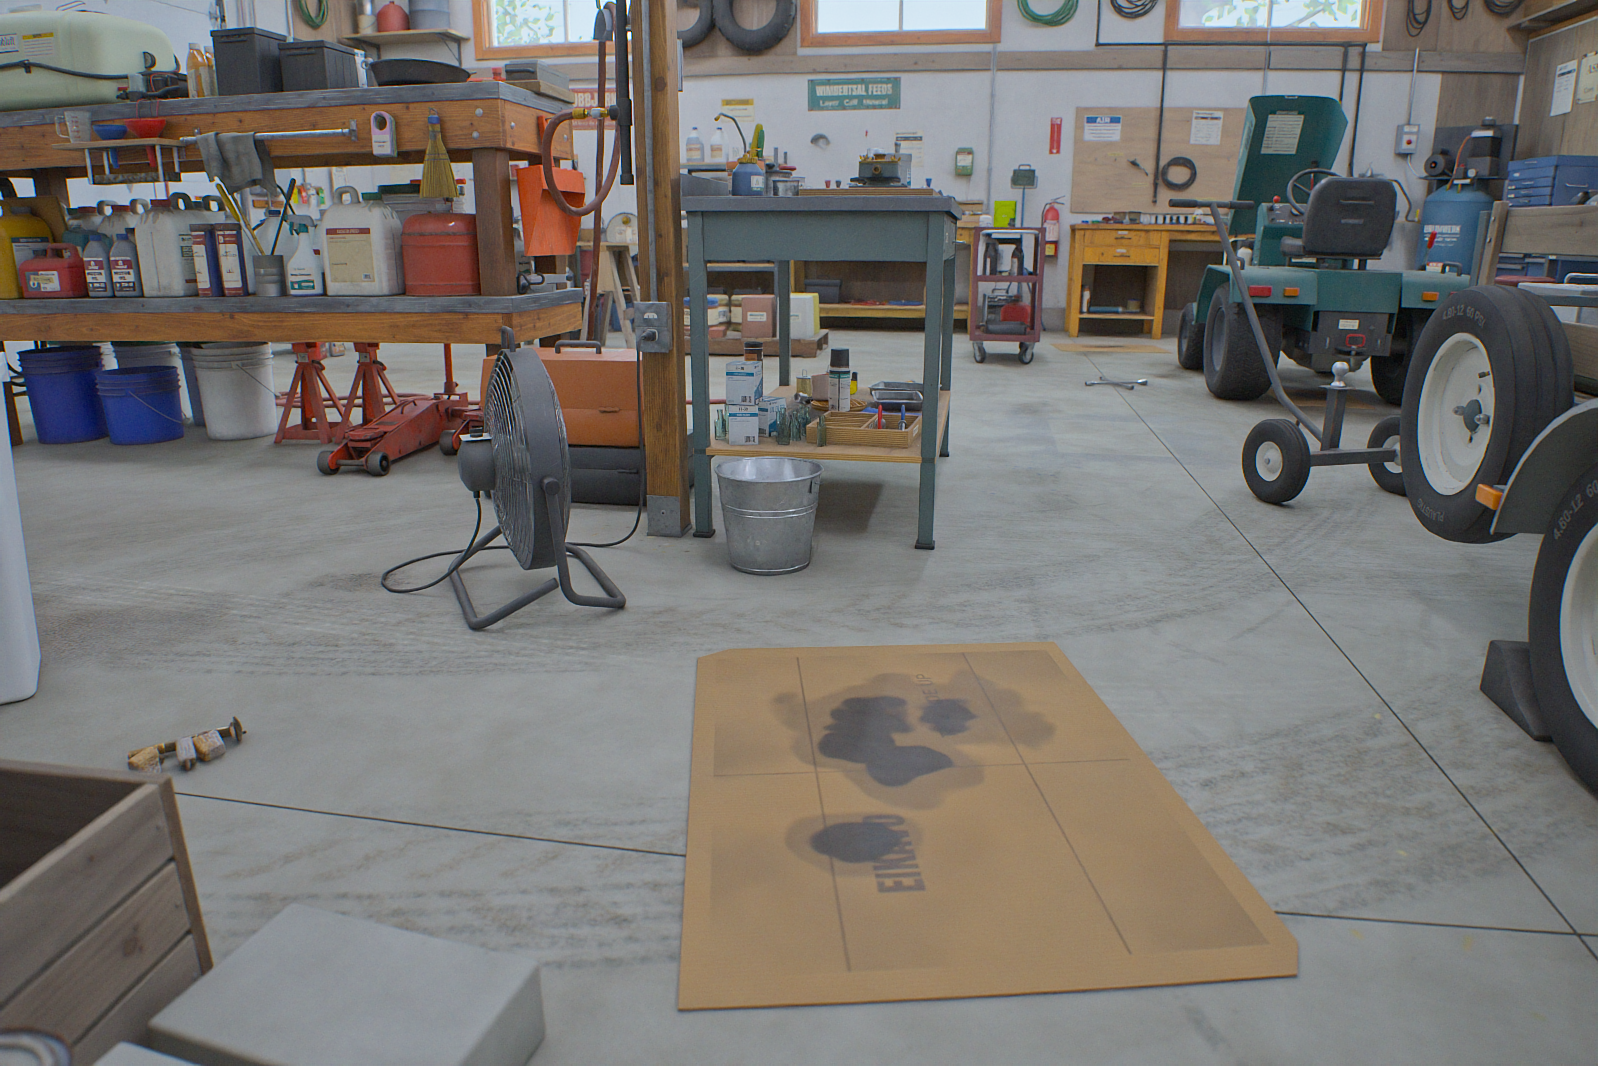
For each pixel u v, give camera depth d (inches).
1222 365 188.91
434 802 54.73
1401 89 304.38
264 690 68.06
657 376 99.83
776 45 332.28
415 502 117.31
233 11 291.92
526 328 131.51
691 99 342.07
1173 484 127.19
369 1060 32.53
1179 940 43.68
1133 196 326.24
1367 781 56.84
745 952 43.09
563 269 145.76
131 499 118.51
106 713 64.25
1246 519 111.30
